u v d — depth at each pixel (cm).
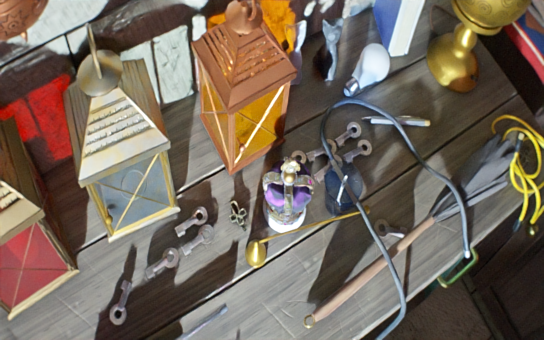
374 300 72.9
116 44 69.7
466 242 75.4
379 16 95.6
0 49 58.2
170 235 75.7
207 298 72.0
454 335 155.9
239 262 74.5
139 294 71.4
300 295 72.7
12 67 61.7
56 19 60.5
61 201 77.0
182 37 76.1
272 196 71.1
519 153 85.7
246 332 70.0
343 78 90.7
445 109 89.2
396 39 90.3
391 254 73.4
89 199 77.4
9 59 60.7
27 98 66.5
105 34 67.2
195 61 81.8
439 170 83.4
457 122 88.1
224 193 79.3
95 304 70.2
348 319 71.5
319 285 73.6
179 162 81.2
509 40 106.9
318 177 80.4
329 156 81.6
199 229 75.7
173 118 84.9
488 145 77.9
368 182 81.6
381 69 86.4
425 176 82.7
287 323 70.8
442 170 83.4
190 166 81.0
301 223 77.7
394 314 149.2
